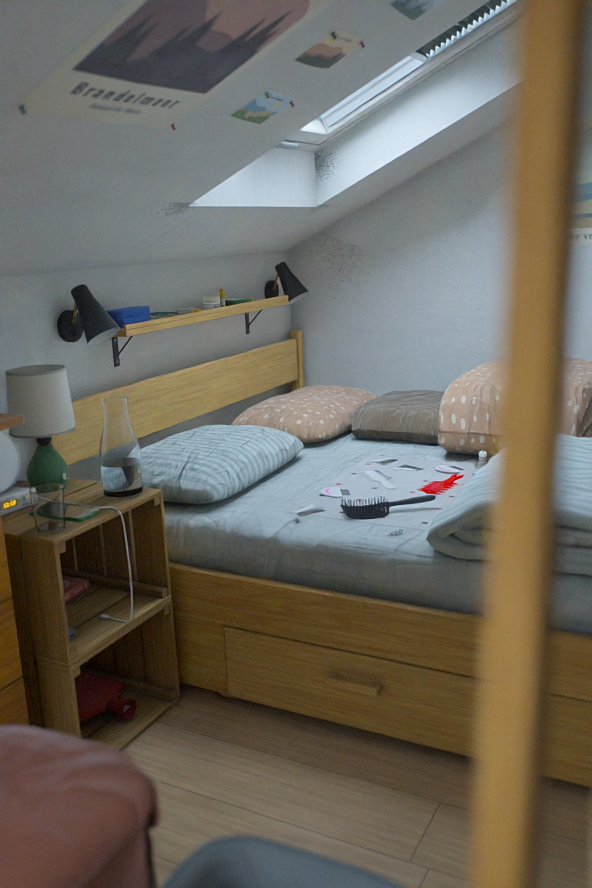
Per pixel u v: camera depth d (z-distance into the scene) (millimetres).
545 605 356
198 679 2222
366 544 1957
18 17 1113
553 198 323
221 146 1924
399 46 1813
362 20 1600
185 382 2792
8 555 1826
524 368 335
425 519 2075
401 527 2031
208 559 2150
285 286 3272
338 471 2518
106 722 2115
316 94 1871
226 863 909
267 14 1403
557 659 1735
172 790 1858
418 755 1943
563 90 317
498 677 354
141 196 2012
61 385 2036
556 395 341
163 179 1965
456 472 2440
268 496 2311
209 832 1723
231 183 2429
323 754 1962
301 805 1792
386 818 1741
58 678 1845
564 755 1779
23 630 1862
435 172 3106
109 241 2246
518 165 328
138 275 2616
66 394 2055
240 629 2111
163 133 1703
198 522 2165
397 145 2735
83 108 1434
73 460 2343
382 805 1781
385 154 2761
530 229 328
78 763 945
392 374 3374
